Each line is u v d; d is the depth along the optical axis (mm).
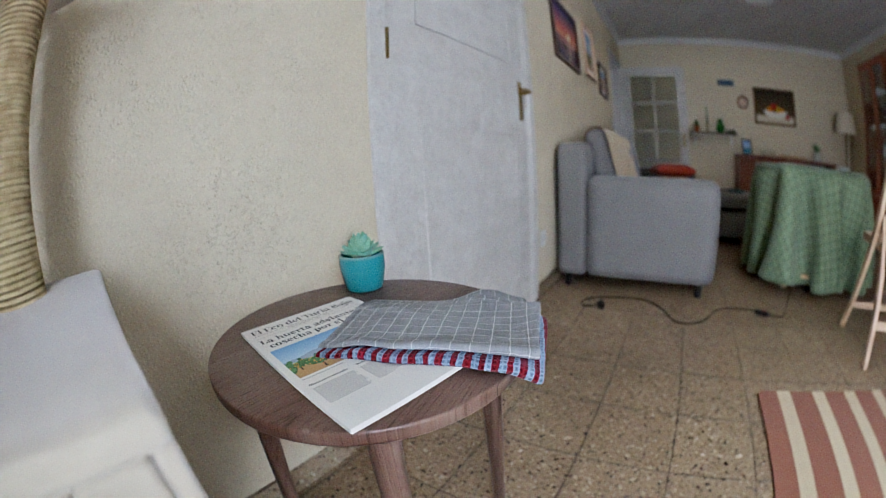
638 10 3311
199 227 541
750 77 3566
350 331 467
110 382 104
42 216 288
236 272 609
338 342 427
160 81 436
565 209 1965
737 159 3811
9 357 90
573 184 1909
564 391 1097
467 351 392
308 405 325
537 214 1821
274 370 388
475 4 1235
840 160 2952
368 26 805
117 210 407
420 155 1047
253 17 558
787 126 3399
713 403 873
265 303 666
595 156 1961
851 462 384
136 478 87
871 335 676
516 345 397
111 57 345
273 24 600
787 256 1412
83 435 69
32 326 137
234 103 568
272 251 675
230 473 569
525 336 425
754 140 3773
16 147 153
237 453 590
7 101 126
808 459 494
